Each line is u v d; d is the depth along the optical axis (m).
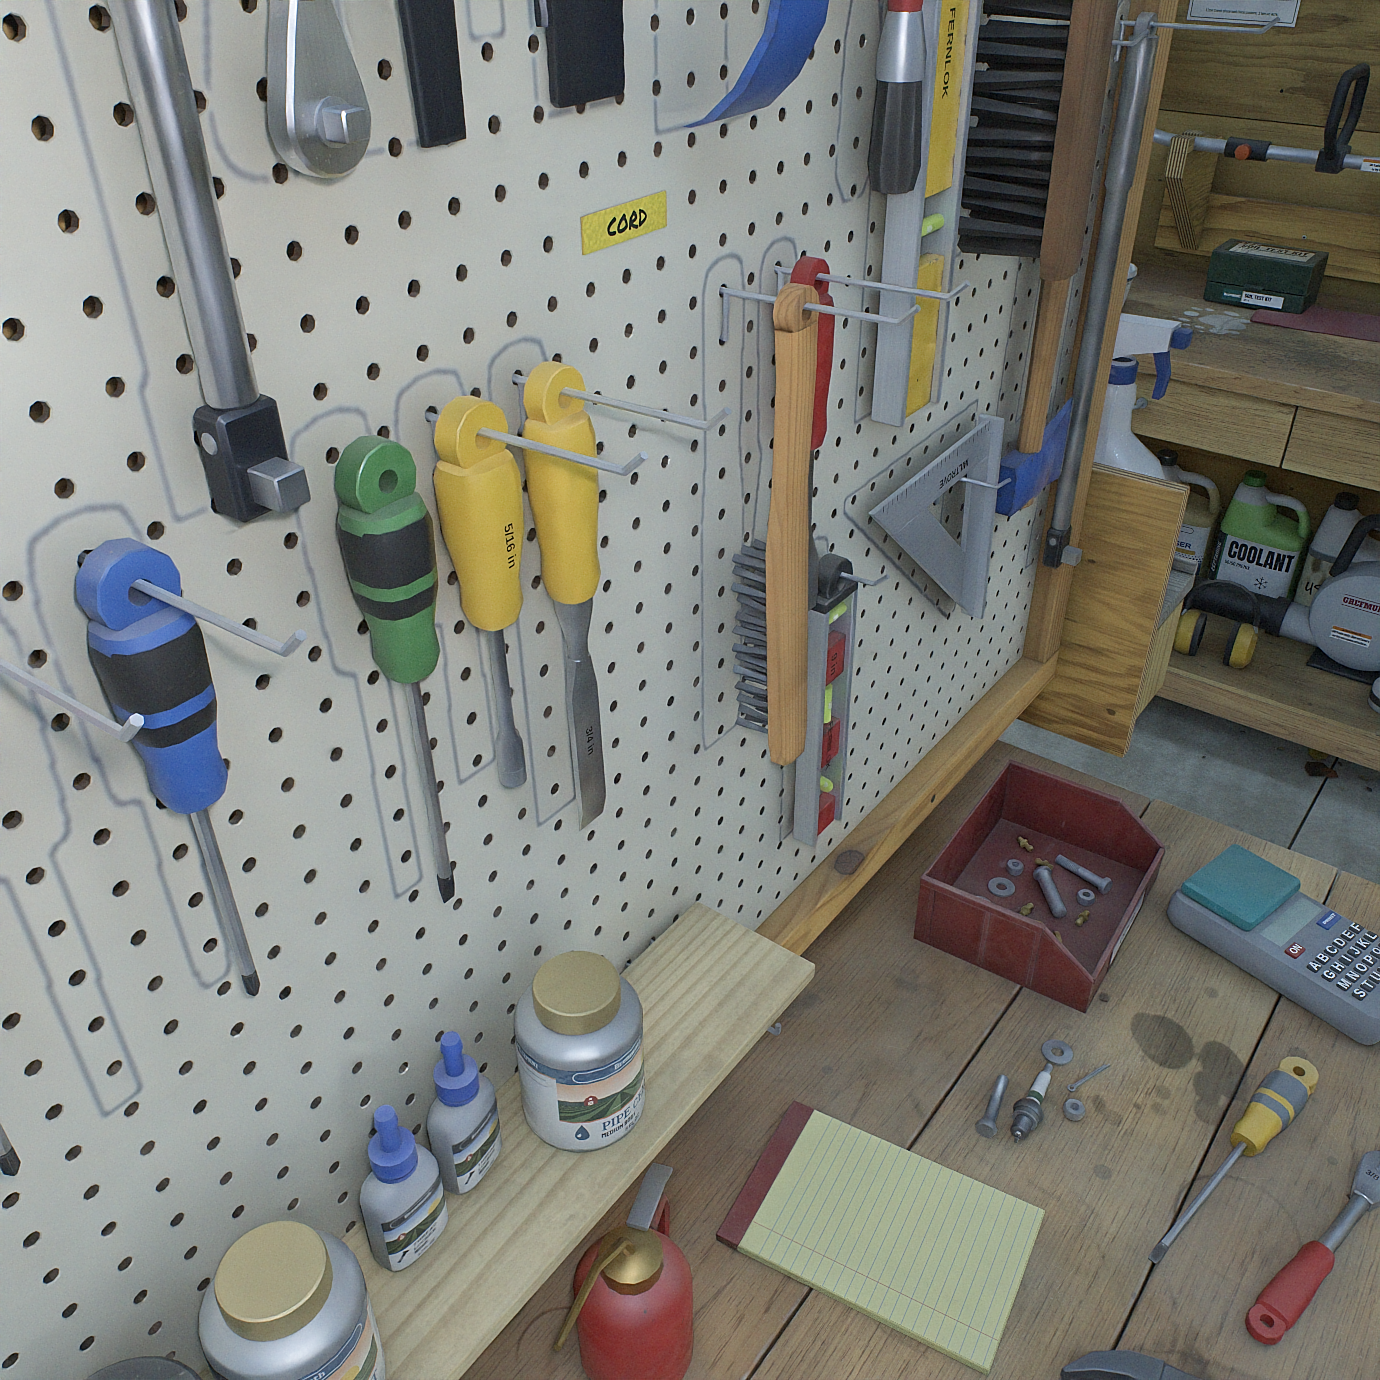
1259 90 2.592
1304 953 1.063
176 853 0.487
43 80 0.351
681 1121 0.704
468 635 0.575
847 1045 1.037
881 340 0.777
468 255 0.498
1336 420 2.265
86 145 0.366
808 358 0.633
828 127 0.672
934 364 0.817
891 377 0.785
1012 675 1.242
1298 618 2.762
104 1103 0.493
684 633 0.727
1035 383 0.980
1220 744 2.861
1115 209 0.995
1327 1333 0.836
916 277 0.747
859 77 0.680
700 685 0.762
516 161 0.502
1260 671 2.747
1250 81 2.594
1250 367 2.325
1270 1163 0.942
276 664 0.489
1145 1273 0.873
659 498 0.661
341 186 0.440
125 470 0.410
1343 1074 1.009
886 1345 0.832
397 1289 0.617
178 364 0.455
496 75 0.479
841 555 0.858
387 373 0.485
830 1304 0.855
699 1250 0.889
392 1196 0.592
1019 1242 0.884
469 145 0.480
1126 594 1.244
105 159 0.372
